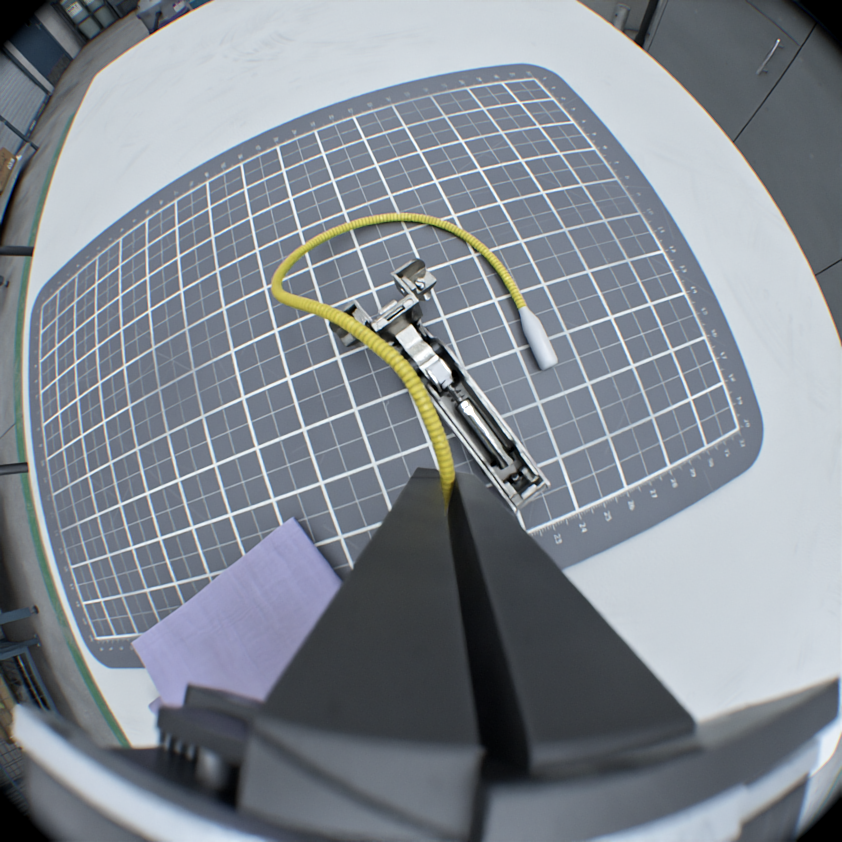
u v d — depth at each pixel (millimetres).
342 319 111
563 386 170
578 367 171
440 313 177
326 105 202
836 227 518
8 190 1120
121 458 181
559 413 169
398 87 197
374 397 175
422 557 61
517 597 51
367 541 168
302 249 166
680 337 169
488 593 52
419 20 213
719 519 160
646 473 163
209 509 175
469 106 192
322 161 192
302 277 184
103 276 197
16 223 1210
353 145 192
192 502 176
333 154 193
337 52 211
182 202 198
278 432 176
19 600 952
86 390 188
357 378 176
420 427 172
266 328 182
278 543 165
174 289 190
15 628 940
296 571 162
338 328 158
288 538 164
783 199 672
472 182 184
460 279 178
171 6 1122
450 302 178
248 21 234
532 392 171
